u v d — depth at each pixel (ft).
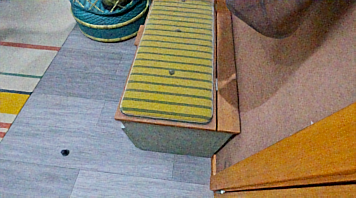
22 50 4.005
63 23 4.526
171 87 1.807
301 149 0.774
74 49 4.080
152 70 1.916
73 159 2.827
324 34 0.777
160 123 1.703
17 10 4.755
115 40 4.134
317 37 0.818
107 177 2.704
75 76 3.681
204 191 2.639
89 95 3.451
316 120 0.770
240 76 1.912
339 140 0.595
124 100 1.727
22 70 3.710
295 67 0.960
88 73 3.730
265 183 1.107
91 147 2.933
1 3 4.899
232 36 2.375
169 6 2.535
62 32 4.350
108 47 4.141
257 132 1.344
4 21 4.508
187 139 2.105
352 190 0.589
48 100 3.371
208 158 2.889
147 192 2.613
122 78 3.685
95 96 3.443
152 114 1.672
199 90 1.799
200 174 2.760
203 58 2.031
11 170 2.721
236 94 1.894
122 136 3.043
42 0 5.021
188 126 1.693
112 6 3.627
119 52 4.067
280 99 1.074
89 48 4.109
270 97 1.201
